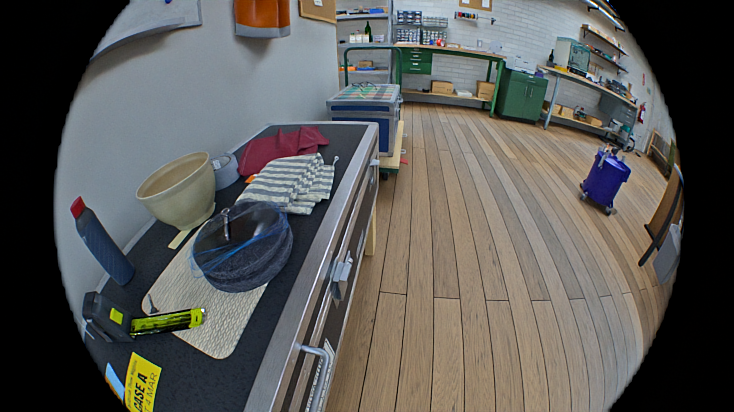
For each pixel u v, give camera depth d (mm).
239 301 258
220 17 542
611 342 560
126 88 316
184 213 321
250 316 246
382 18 2691
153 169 458
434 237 1155
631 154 2390
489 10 2315
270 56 896
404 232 1190
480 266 995
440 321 803
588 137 2672
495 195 1431
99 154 284
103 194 310
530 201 1374
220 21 550
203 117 610
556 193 1446
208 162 352
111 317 160
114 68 254
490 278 939
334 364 420
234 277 255
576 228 1145
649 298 617
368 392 610
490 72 2846
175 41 414
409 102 3379
